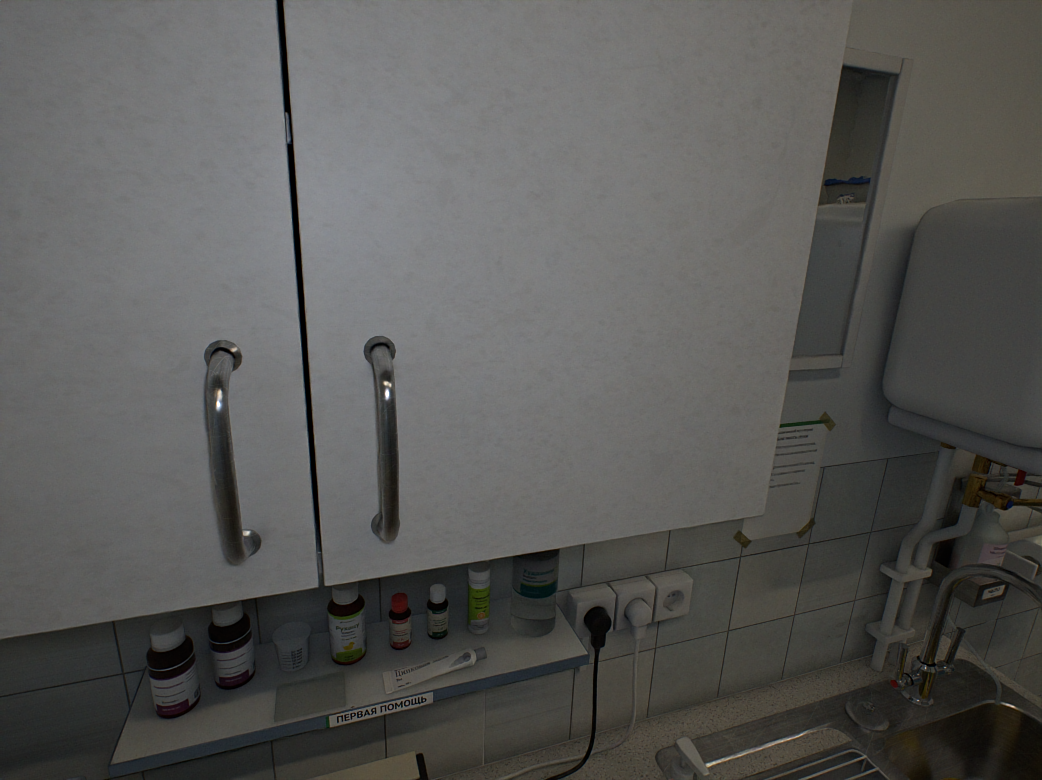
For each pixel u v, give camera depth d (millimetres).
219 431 313
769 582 1015
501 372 406
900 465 1044
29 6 272
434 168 353
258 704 634
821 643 1115
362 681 671
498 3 339
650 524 491
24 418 318
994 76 868
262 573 388
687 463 486
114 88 291
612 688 958
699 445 485
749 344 472
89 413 328
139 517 352
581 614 845
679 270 431
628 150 391
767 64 408
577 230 395
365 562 412
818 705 1045
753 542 973
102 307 316
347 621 676
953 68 838
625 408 449
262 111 315
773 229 449
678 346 450
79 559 348
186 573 371
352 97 328
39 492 331
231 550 336
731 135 414
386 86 332
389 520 362
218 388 313
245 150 317
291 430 368
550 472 443
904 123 836
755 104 413
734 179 425
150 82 295
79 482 336
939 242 819
